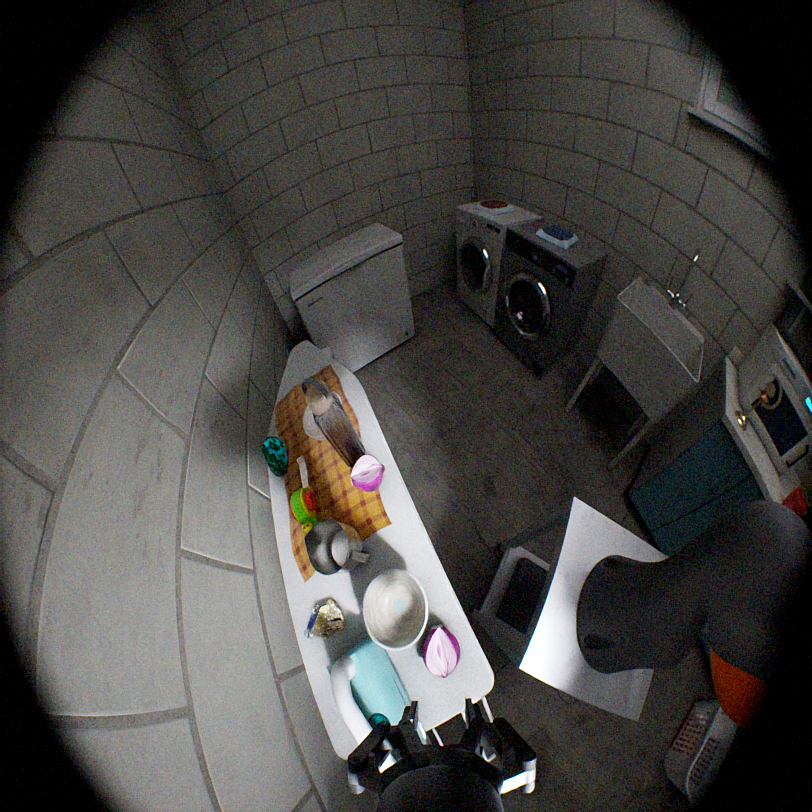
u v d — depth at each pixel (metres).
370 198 1.539
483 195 1.751
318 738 0.276
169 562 0.212
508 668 0.783
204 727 0.113
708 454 0.373
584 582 0.343
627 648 0.172
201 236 0.594
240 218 1.132
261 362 0.990
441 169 1.581
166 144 0.303
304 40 0.520
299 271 1.418
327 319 1.501
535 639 0.322
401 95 1.029
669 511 0.620
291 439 0.619
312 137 1.029
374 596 0.356
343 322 1.583
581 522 0.407
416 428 1.592
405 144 1.328
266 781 0.123
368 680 0.260
